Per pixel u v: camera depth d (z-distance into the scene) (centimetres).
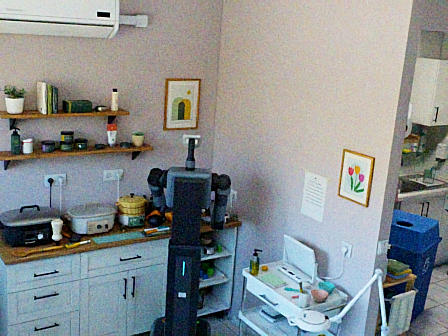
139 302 407.7
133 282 395.9
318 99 358.3
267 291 347.1
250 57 414.3
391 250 463.1
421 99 573.3
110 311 395.9
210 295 475.8
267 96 401.2
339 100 343.2
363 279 338.3
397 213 497.6
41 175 391.3
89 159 408.2
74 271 372.0
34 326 365.7
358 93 330.1
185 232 357.2
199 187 350.2
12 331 358.1
